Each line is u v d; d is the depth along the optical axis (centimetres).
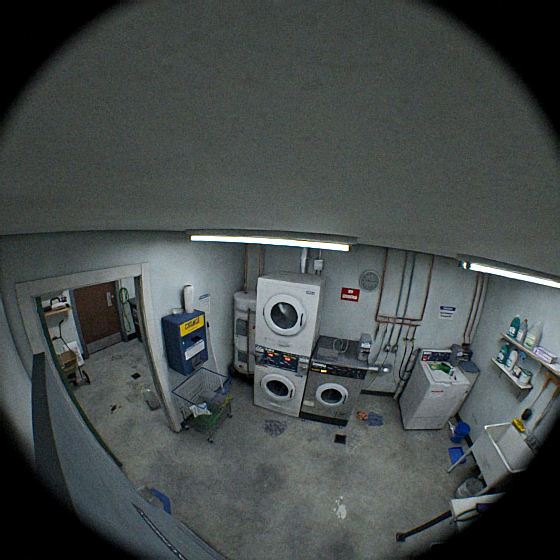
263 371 233.4
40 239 56.2
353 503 91.8
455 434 128.3
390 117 5.4
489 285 173.0
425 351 211.4
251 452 165.9
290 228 87.6
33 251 52.6
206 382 238.5
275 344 221.0
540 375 54.5
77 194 14.4
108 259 108.3
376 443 167.5
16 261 42.5
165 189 19.7
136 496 30.9
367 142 8.0
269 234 118.9
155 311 157.4
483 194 8.4
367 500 91.6
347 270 260.0
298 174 15.1
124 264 122.7
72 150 5.9
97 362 250.6
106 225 65.0
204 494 100.1
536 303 80.2
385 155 8.9
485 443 65.5
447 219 19.5
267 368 230.4
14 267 41.5
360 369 190.8
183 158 11.4
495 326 146.0
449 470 87.6
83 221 40.6
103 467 24.4
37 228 36.8
